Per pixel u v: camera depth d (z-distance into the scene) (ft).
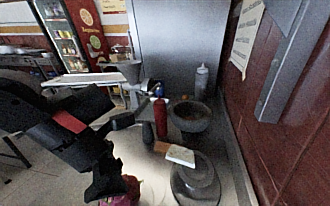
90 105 0.701
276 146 0.714
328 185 0.450
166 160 1.444
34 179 4.448
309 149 0.524
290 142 0.617
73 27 7.236
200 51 2.612
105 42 9.276
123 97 2.508
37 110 0.564
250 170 1.024
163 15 2.517
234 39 1.925
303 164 0.548
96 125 5.459
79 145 0.707
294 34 0.526
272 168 0.745
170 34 2.628
